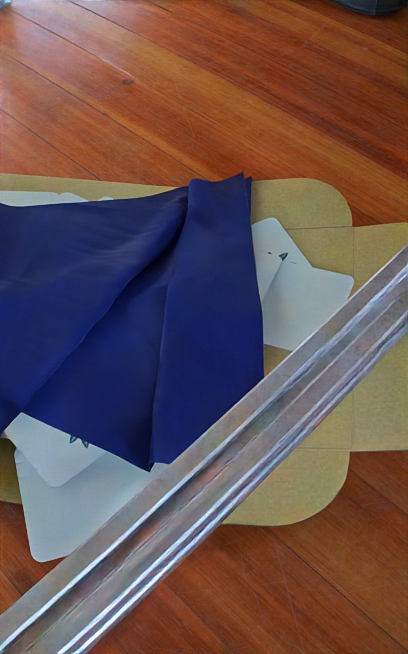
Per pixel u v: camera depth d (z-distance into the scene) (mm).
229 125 847
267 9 1051
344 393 378
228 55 956
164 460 518
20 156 808
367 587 494
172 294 610
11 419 541
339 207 693
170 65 938
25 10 1054
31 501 521
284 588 494
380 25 1026
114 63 942
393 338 398
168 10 1045
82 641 280
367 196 766
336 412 549
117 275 627
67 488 526
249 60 948
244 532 522
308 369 367
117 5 1058
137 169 791
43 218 700
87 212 717
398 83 918
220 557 509
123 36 992
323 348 368
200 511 310
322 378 356
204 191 739
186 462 325
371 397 549
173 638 471
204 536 329
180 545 304
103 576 297
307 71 931
